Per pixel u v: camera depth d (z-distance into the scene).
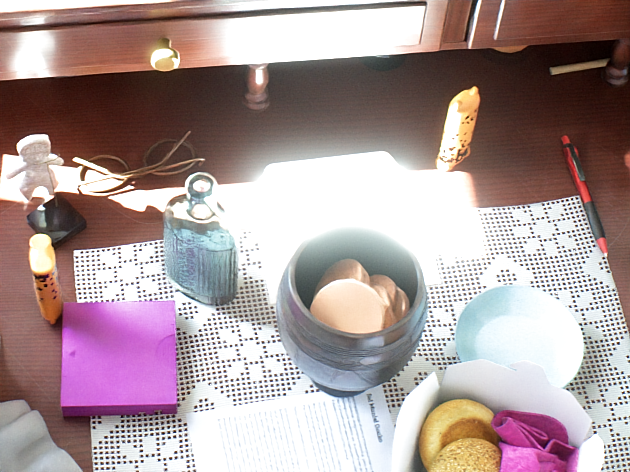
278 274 1.487
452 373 1.326
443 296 1.472
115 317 1.439
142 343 1.422
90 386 1.396
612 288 1.474
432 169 1.561
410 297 1.363
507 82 1.626
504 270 1.488
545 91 1.618
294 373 1.425
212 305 1.469
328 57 1.520
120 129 1.596
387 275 1.384
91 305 1.447
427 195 1.542
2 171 1.566
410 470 1.317
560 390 1.284
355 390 1.342
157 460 1.375
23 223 1.528
